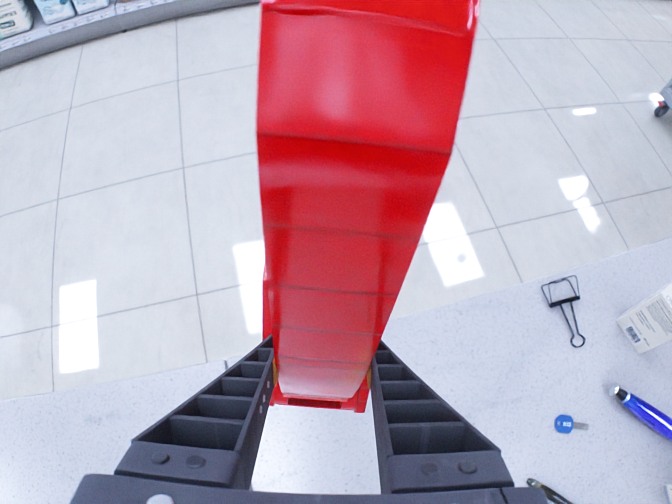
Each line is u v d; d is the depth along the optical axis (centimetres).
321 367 15.8
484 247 165.0
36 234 160.4
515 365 51.8
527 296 56.2
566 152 190.7
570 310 55.4
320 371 16.2
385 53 6.5
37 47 209.0
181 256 158.6
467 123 195.1
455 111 7.0
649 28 259.4
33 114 192.6
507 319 54.6
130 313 147.4
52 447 44.4
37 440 44.6
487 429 48.2
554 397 50.0
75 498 7.4
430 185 8.0
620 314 55.3
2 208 165.8
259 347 17.0
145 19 221.4
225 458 9.9
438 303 153.9
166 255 158.5
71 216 164.9
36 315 144.6
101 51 215.4
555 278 57.6
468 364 51.8
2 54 203.0
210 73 205.3
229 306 150.5
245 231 164.4
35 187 171.3
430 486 9.1
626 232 171.6
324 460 46.2
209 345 143.8
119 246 159.4
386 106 7.0
